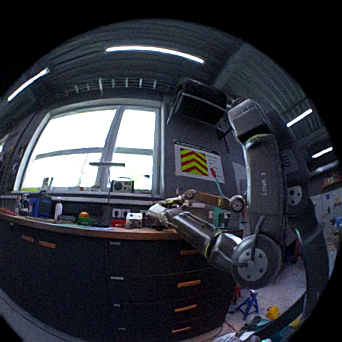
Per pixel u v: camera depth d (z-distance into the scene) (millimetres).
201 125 1471
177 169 1257
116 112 1454
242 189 1476
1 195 678
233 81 961
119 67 982
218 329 518
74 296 421
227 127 1719
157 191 1410
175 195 1210
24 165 994
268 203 123
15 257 334
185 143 1339
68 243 469
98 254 495
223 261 177
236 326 467
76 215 1046
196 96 862
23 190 910
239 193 1487
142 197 1204
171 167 1248
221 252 180
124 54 668
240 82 916
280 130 131
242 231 653
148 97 1461
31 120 951
